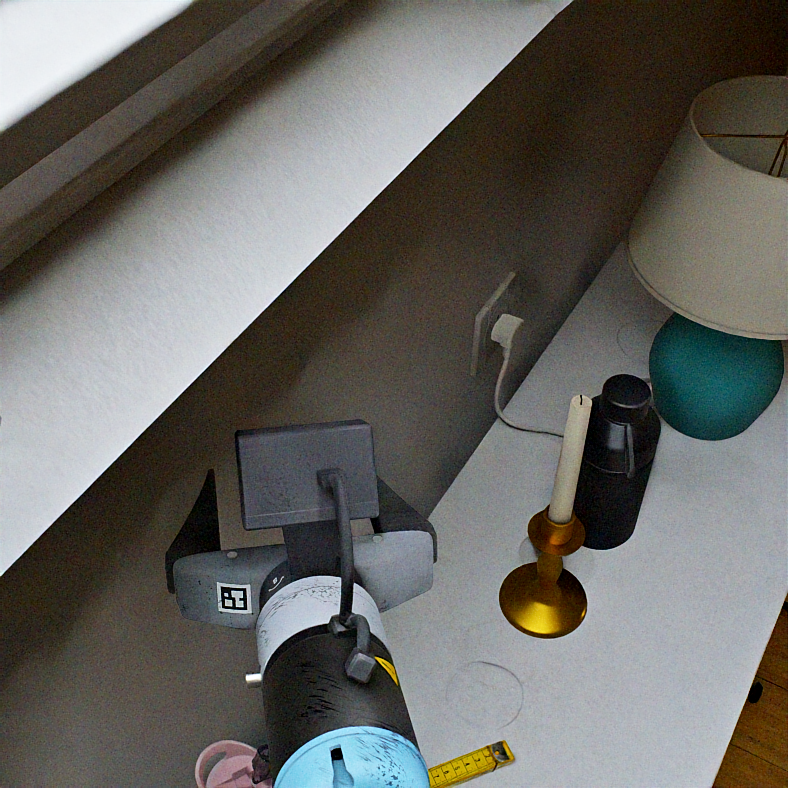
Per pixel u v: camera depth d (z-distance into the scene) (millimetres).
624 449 1064
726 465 1263
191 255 451
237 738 1000
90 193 409
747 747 1802
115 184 442
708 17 1606
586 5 1105
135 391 418
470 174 994
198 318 443
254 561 595
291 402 839
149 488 700
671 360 1231
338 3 516
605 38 1202
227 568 590
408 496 1184
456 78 576
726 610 1128
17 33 301
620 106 1359
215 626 867
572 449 955
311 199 496
